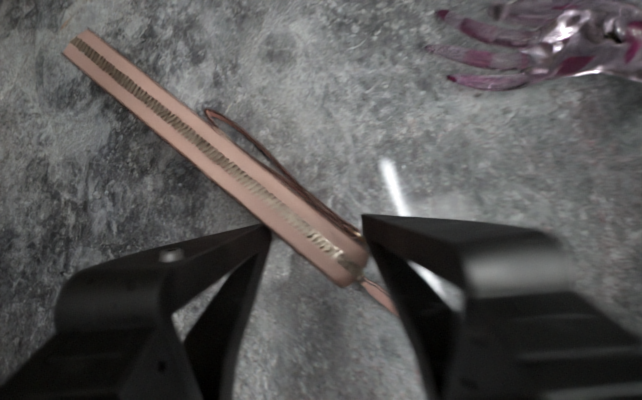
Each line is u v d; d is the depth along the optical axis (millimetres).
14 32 245
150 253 68
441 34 222
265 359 181
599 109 203
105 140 219
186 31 236
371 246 114
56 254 203
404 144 205
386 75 217
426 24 225
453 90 212
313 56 224
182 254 62
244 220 200
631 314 175
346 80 218
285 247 195
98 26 242
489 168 198
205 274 67
